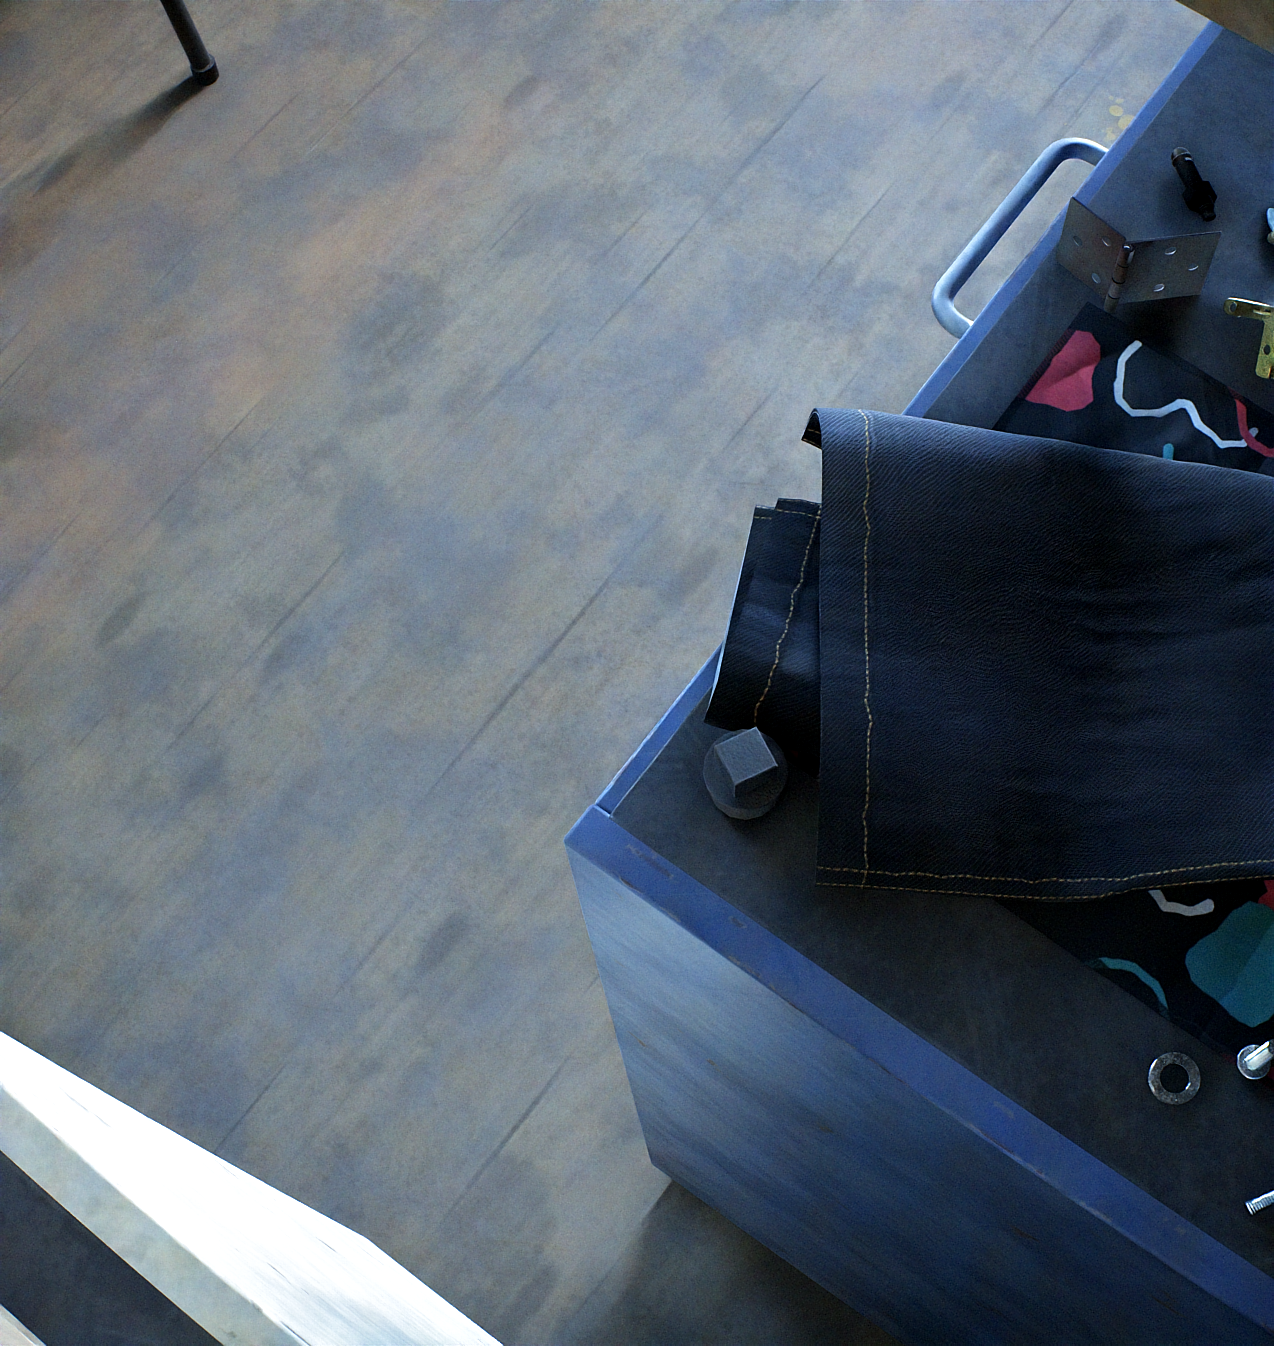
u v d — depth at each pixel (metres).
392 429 1.761
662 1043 0.894
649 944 0.713
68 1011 1.560
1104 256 0.719
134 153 1.905
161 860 1.609
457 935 1.574
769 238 1.826
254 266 1.841
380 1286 0.995
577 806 1.613
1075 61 1.901
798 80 1.902
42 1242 0.529
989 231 0.832
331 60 1.940
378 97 1.917
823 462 0.682
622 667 1.660
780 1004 0.649
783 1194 1.074
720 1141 1.056
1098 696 0.664
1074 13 1.927
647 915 0.671
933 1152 0.690
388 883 1.593
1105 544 0.686
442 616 1.686
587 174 1.865
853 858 0.637
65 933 1.586
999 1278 0.834
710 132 1.880
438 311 1.810
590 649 1.668
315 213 1.862
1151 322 0.734
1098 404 0.720
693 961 0.685
